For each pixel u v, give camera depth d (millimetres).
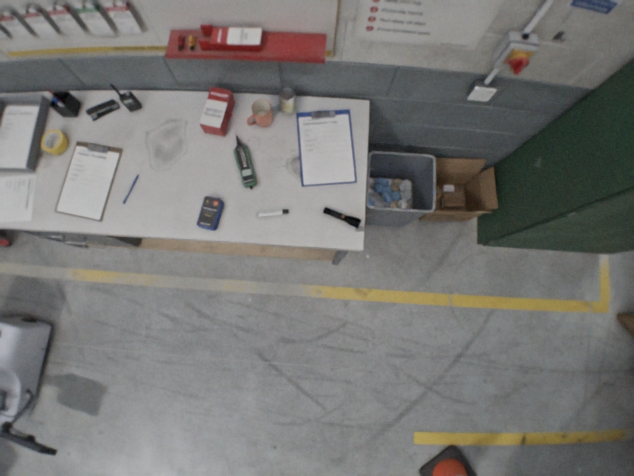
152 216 1525
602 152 1305
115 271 2398
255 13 1132
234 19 1162
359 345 2318
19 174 1560
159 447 2232
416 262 2392
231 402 2272
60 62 1426
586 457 2191
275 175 1547
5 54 1357
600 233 1762
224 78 1529
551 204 1630
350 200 1529
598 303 2340
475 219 2431
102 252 2417
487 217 2277
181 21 1176
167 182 1547
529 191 1819
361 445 2228
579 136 1441
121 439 2239
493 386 2272
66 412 2263
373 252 2404
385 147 2099
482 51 1239
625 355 2286
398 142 2024
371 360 2304
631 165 1158
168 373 2300
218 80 1545
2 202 1541
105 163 1557
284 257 2187
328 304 2357
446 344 2314
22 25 1132
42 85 1600
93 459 2219
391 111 1708
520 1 994
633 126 1145
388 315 2344
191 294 2372
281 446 2231
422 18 1112
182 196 1537
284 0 1071
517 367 2287
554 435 2218
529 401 2254
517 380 2275
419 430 2238
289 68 1437
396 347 2314
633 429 2208
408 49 1274
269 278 2384
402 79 1455
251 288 2374
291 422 2252
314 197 1532
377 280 2377
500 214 2114
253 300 2364
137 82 1578
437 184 2464
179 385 2289
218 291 2374
